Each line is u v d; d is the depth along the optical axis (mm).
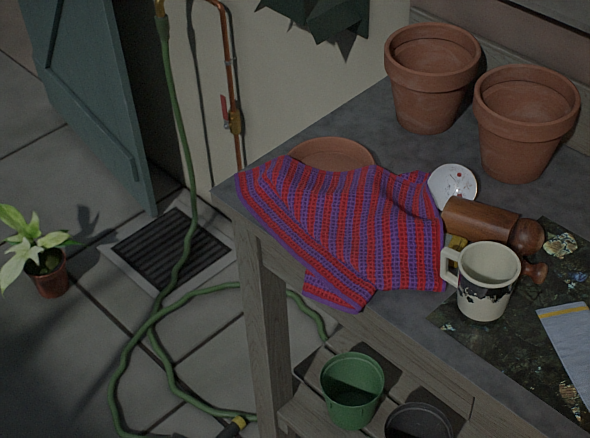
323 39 1514
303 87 1839
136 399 2051
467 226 1168
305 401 1722
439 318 1104
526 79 1278
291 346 2144
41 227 2494
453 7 1375
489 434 1124
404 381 1747
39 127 2841
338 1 1534
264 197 1282
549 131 1173
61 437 1984
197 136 2356
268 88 1947
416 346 1089
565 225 1217
